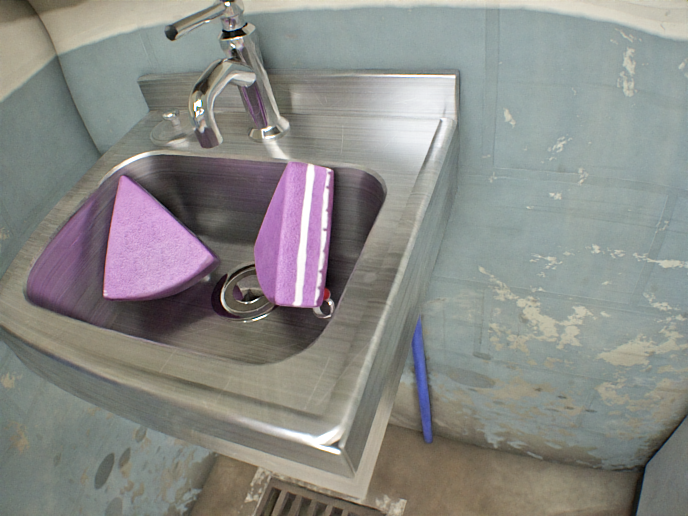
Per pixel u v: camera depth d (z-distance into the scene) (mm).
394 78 457
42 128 599
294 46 480
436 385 936
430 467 1080
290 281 430
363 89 477
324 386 288
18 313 376
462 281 673
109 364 322
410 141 455
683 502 615
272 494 1108
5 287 406
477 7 394
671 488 679
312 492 1081
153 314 518
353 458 284
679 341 616
